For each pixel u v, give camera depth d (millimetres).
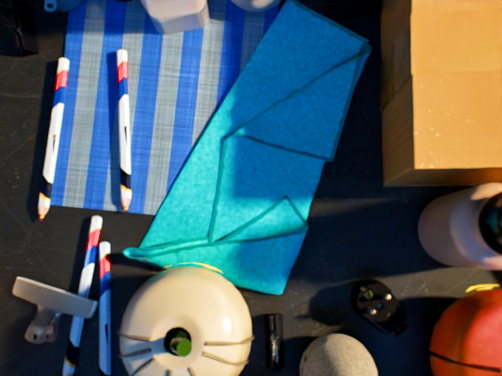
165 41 616
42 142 614
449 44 470
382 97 586
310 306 583
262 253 579
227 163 596
